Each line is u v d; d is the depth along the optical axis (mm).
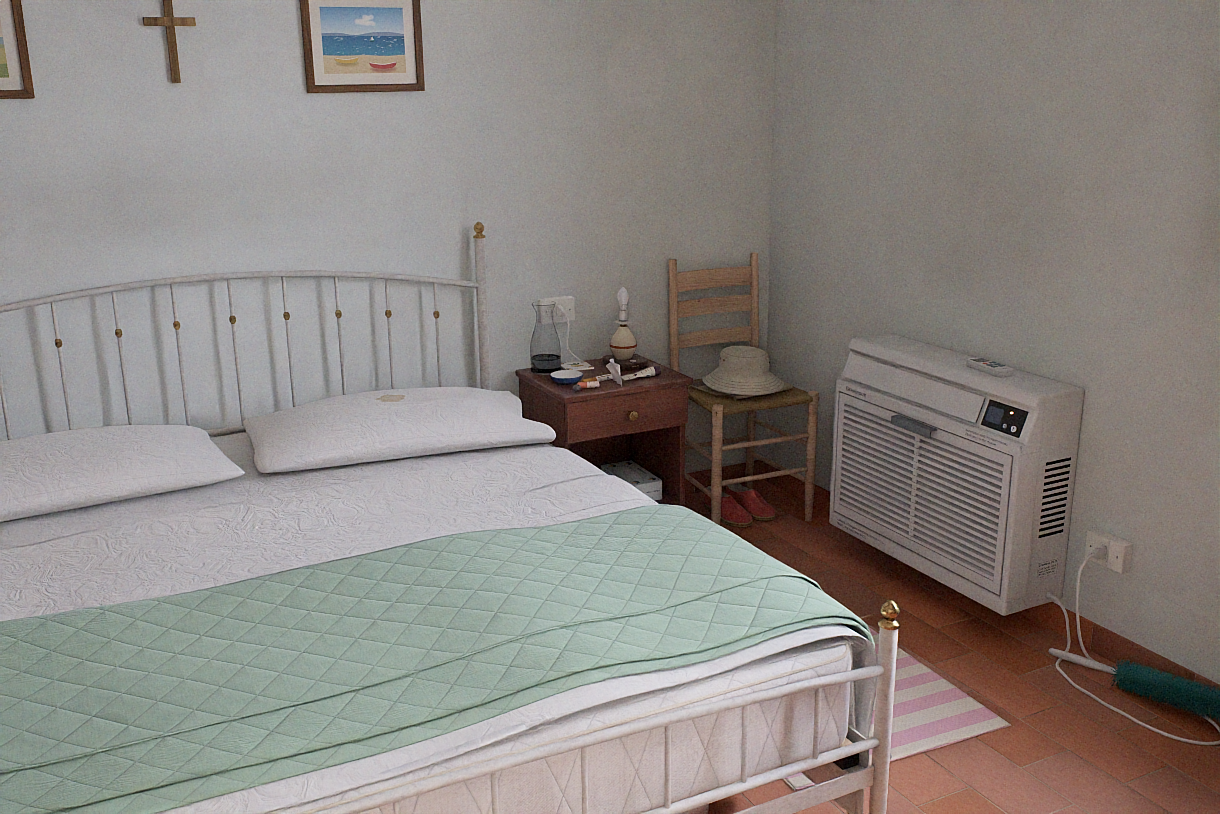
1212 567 2756
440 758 1757
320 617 2174
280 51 3250
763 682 2005
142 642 2090
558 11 3594
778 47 3969
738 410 3765
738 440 4231
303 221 3394
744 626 2099
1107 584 3040
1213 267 2647
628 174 3843
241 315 3378
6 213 3037
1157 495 2865
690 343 4055
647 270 3966
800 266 4030
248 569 2433
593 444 4009
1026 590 3100
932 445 3248
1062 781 2550
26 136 3015
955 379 3182
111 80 3074
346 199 3436
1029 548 3064
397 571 2336
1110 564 2982
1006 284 3206
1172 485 2823
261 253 3361
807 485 3968
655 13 3746
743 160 4035
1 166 3006
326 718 1853
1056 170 3001
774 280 4179
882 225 3624
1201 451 2740
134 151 3141
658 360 4075
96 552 2493
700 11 3818
